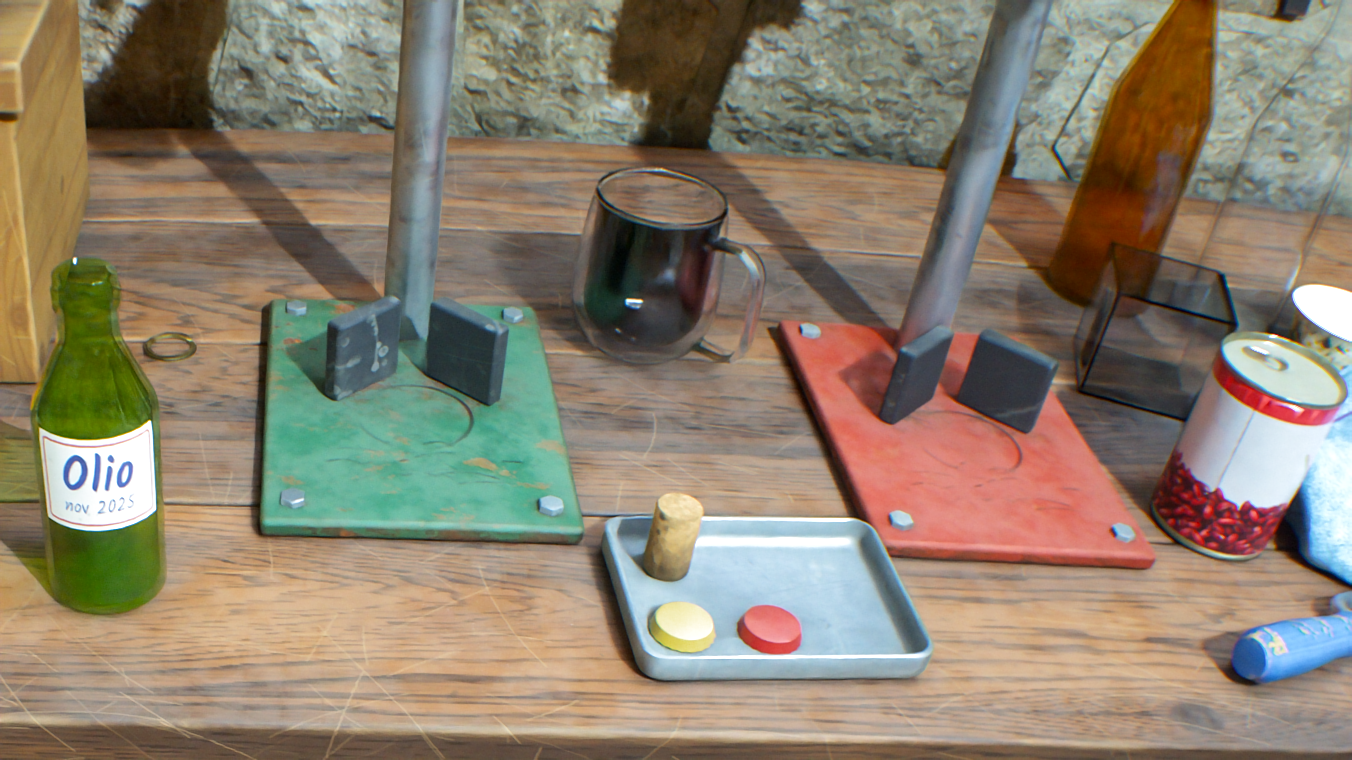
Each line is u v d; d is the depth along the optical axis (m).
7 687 0.687
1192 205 1.128
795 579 0.749
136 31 1.090
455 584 0.745
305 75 1.113
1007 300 0.985
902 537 0.763
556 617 0.729
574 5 1.068
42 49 0.775
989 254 1.034
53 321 0.907
